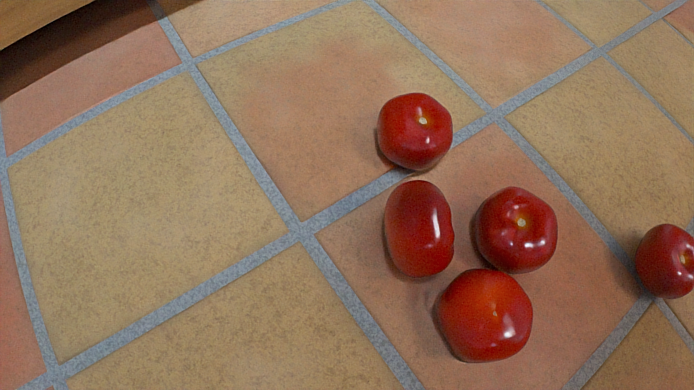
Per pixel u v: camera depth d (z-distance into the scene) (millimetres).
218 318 386
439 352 380
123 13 607
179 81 532
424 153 433
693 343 385
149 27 588
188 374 357
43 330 363
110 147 476
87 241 414
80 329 367
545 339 388
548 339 388
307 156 482
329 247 429
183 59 556
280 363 369
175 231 428
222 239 427
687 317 399
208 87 531
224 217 439
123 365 355
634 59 625
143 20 597
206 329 380
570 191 480
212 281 406
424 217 351
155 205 441
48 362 348
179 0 624
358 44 581
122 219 430
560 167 495
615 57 621
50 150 469
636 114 556
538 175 487
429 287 412
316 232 438
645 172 501
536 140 514
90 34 581
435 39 597
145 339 369
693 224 467
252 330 382
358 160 483
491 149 501
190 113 506
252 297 398
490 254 396
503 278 362
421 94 458
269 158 478
